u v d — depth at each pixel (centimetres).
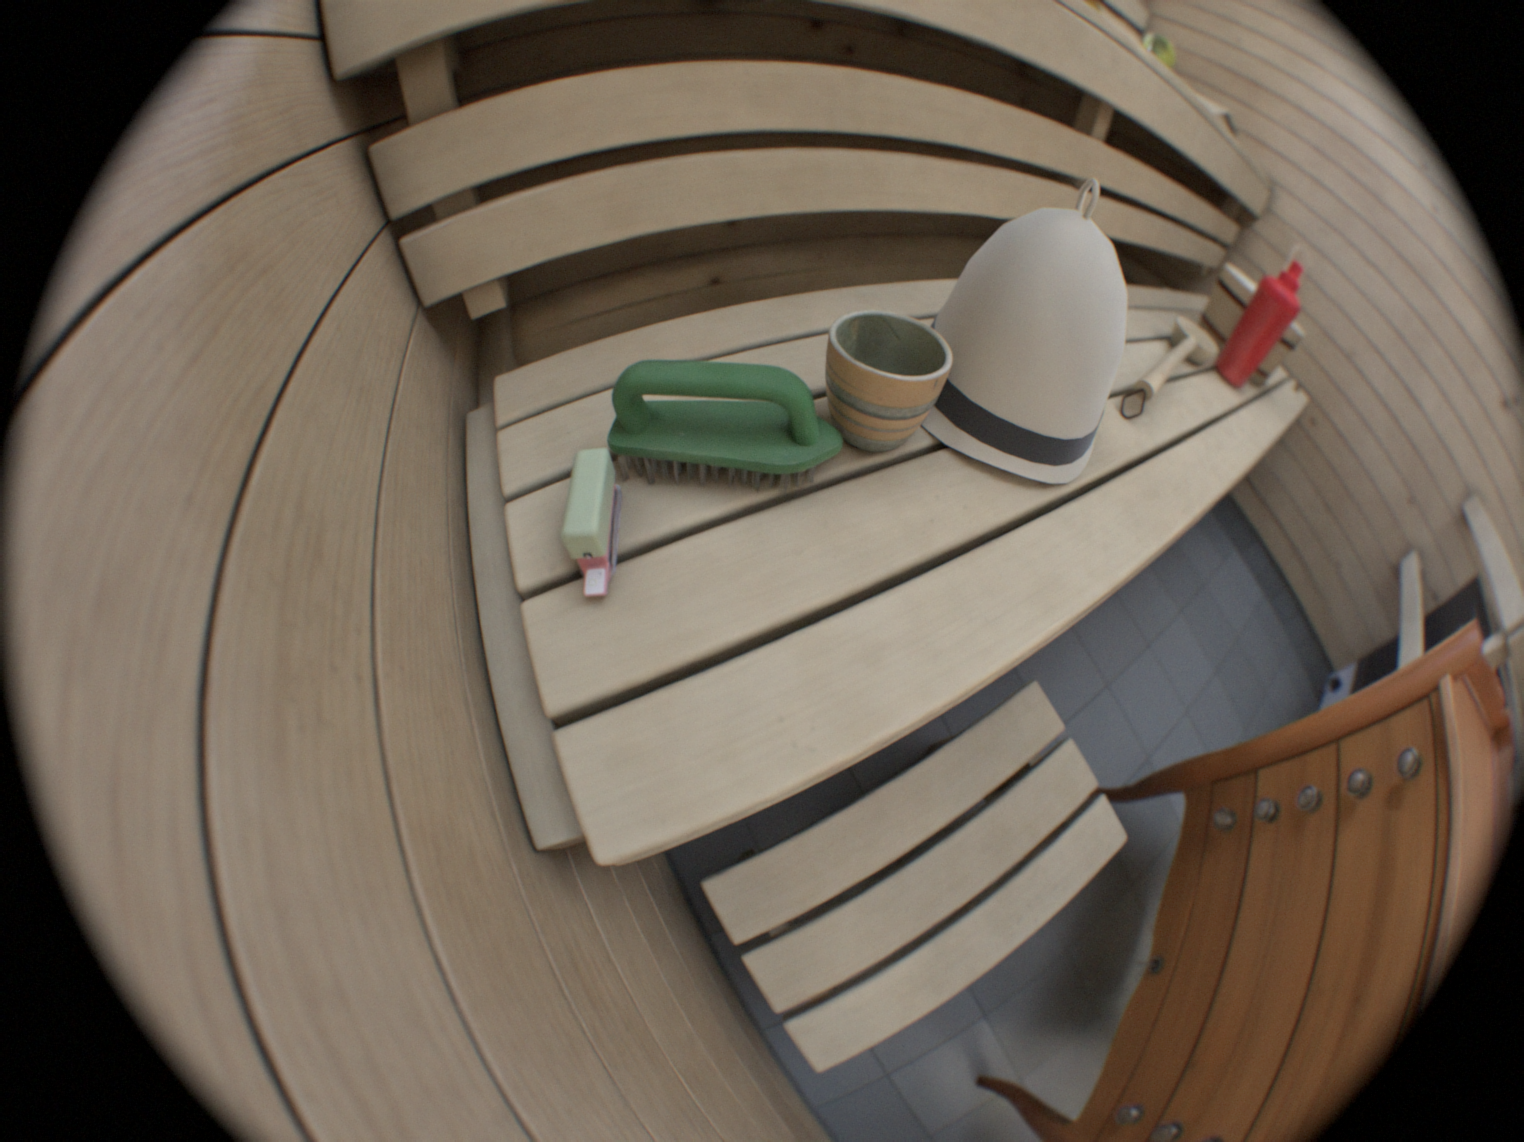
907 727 25.6
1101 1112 21.1
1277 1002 13.0
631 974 25.2
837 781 75.6
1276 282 36.0
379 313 22.4
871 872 43.2
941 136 36.7
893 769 76.8
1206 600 98.0
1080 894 63.5
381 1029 5.6
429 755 17.2
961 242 114.0
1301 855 21.9
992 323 28.9
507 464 33.4
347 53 8.0
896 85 30.1
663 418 31.2
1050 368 28.1
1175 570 102.4
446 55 15.3
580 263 80.0
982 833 45.2
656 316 99.9
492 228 29.0
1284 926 18.7
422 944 10.0
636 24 41.8
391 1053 5.2
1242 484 100.1
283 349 11.5
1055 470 33.9
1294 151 33.2
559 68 43.9
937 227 106.8
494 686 27.6
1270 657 89.2
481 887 15.8
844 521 32.0
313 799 8.7
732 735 24.6
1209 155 38.4
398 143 18.0
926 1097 44.2
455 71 32.1
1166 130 34.1
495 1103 6.9
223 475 7.9
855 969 37.5
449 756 19.0
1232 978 20.9
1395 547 49.1
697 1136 14.9
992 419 32.6
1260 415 51.0
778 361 40.8
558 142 25.5
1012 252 26.3
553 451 34.2
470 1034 9.0
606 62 46.5
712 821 22.3
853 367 27.8
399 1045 5.7
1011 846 44.3
